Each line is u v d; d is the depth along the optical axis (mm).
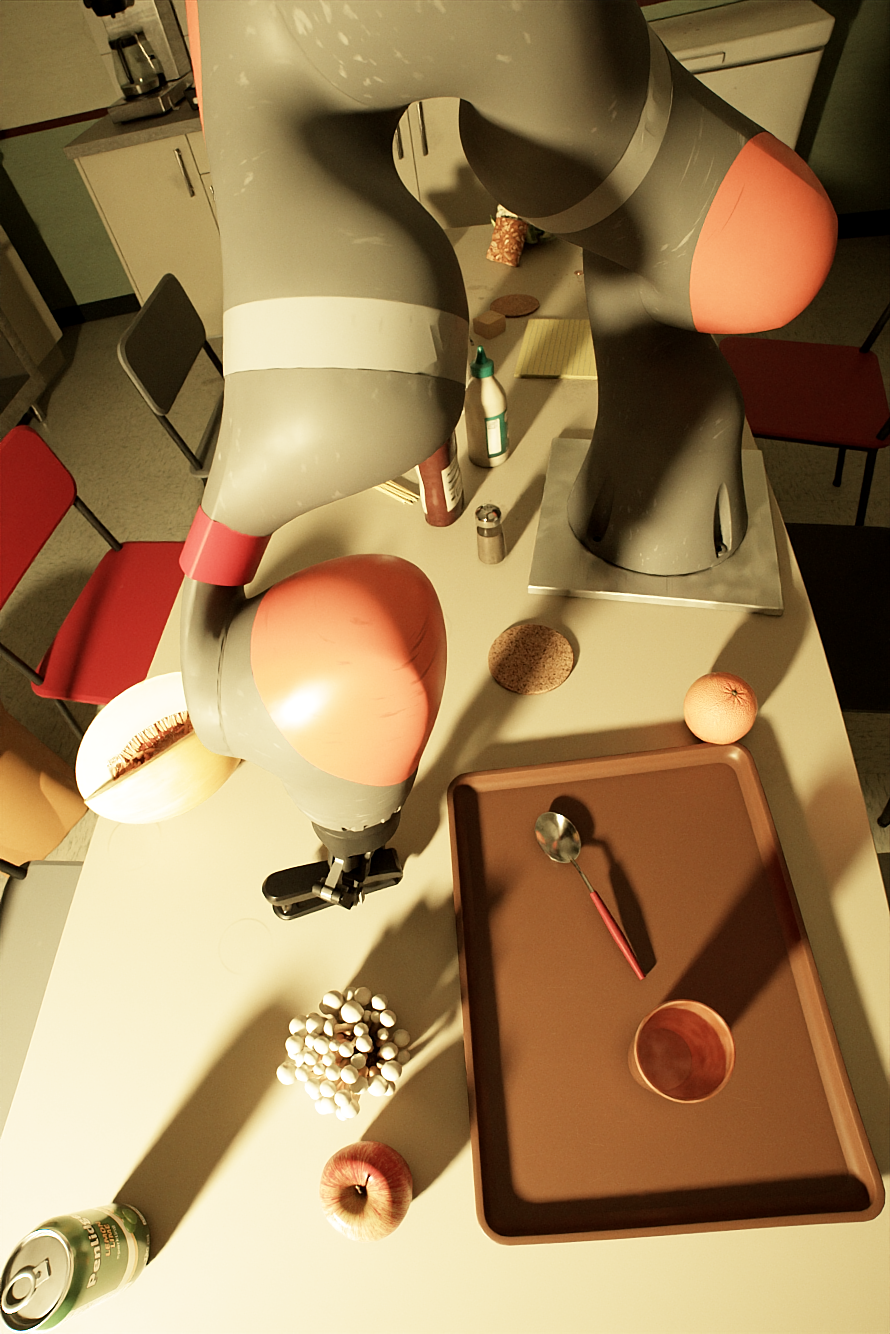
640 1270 453
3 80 2556
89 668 1293
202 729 392
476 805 693
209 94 307
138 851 724
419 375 313
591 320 668
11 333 2527
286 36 279
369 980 613
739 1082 511
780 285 500
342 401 305
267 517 364
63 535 2313
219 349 2929
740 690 644
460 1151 520
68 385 3024
